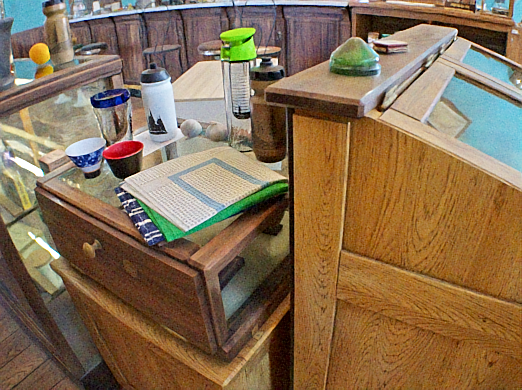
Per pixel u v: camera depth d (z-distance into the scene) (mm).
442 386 513
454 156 360
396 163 401
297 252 541
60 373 1244
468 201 371
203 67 2120
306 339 630
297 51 3049
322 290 549
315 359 646
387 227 445
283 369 875
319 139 434
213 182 661
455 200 380
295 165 471
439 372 504
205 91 1658
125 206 640
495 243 372
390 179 414
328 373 658
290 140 467
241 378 663
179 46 3089
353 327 561
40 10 5506
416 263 444
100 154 733
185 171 702
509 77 956
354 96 385
